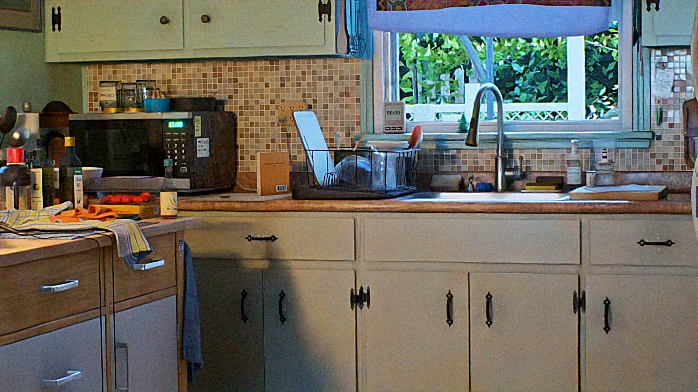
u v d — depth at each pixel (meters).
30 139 5.317
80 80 6.024
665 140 5.350
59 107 5.845
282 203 5.132
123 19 5.619
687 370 4.766
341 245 5.092
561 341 4.883
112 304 4.022
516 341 4.928
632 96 5.369
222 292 5.234
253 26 5.464
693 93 5.311
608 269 4.836
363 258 5.085
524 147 5.488
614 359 4.834
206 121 5.567
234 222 5.205
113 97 5.764
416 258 5.017
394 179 5.374
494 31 5.403
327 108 5.727
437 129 5.610
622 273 4.824
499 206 4.903
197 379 5.282
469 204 4.935
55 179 4.510
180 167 5.449
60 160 5.670
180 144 5.444
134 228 4.037
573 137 5.392
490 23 5.406
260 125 5.813
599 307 4.839
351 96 5.695
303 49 5.423
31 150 5.321
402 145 5.184
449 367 5.002
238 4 5.477
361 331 5.102
